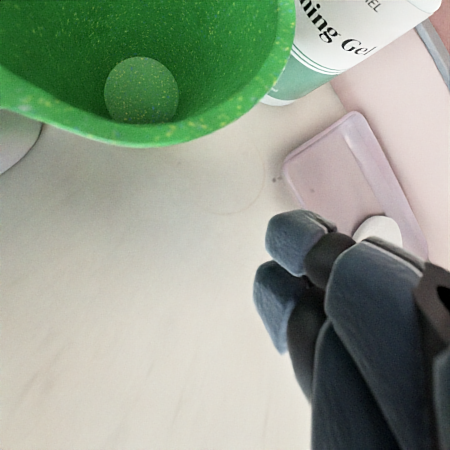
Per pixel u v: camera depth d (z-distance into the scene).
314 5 0.107
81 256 0.088
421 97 0.157
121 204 0.103
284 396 0.103
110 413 0.082
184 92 0.136
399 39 0.158
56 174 0.095
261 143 0.163
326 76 0.137
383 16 0.094
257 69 0.066
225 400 0.094
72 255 0.087
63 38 0.069
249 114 0.168
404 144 0.175
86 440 0.079
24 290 0.081
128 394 0.084
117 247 0.094
